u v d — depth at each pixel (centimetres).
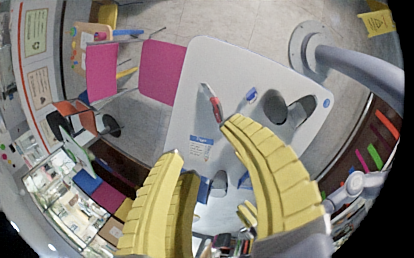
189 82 49.1
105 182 176.0
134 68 138.1
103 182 174.4
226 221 206.1
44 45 144.7
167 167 10.4
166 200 7.8
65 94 227.4
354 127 69.1
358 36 52.0
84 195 149.4
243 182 49.5
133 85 153.6
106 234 100.1
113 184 181.9
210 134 53.3
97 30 88.0
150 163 194.1
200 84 48.1
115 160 182.5
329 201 16.6
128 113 171.4
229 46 41.0
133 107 164.7
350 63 33.8
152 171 10.7
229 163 55.3
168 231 6.6
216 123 50.9
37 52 134.6
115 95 82.4
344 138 82.0
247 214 32.4
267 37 96.2
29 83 131.8
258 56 38.9
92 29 89.5
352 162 52.7
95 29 88.4
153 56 83.4
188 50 45.5
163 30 122.2
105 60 68.7
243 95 44.4
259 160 5.7
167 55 80.3
